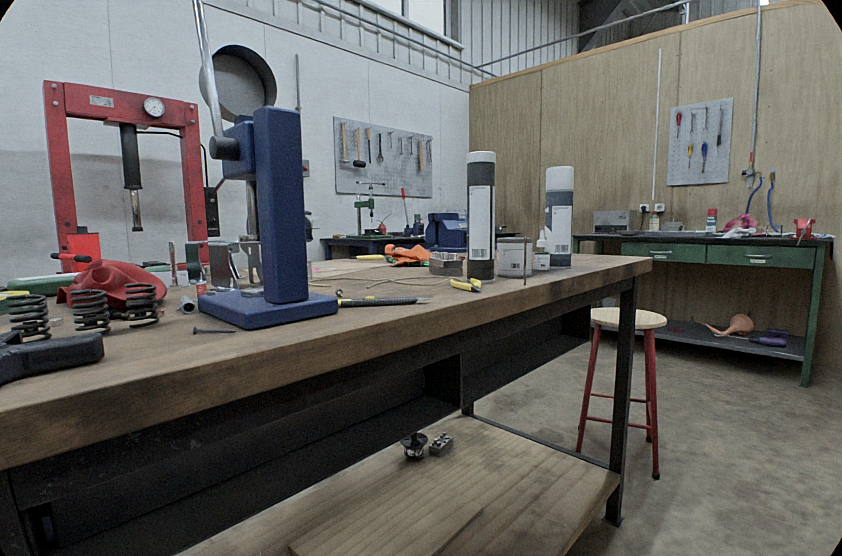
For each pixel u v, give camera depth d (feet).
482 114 14.834
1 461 0.821
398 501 3.933
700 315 10.790
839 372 8.633
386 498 3.979
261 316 1.458
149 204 8.228
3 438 0.822
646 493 4.968
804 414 6.823
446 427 5.474
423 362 1.928
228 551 3.380
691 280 10.849
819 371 8.749
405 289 2.305
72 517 1.278
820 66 8.513
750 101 9.529
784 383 8.175
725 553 3.989
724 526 4.361
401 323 1.641
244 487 1.631
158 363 1.104
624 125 11.567
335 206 11.442
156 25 7.990
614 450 4.380
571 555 4.058
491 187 2.412
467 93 15.069
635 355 10.149
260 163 1.482
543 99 13.160
